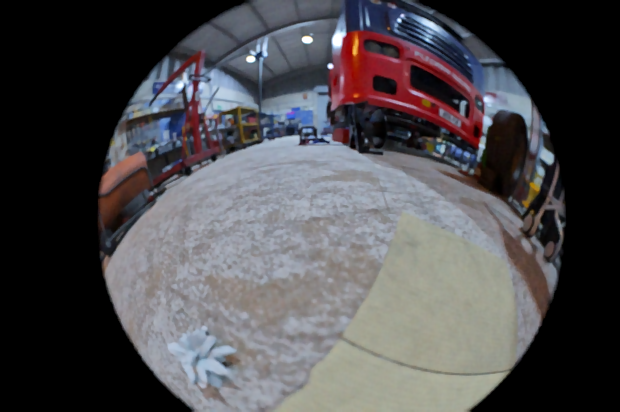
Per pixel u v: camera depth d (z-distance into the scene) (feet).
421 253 0.492
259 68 6.306
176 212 0.771
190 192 1.190
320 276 0.436
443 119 2.523
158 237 0.463
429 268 0.428
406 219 0.694
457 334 0.188
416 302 0.328
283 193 0.943
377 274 0.439
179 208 0.835
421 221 0.682
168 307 0.176
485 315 0.181
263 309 0.321
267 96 18.875
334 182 1.108
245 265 0.446
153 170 3.231
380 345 0.239
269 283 0.399
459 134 2.706
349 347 0.241
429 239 0.558
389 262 0.468
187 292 0.278
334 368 0.189
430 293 0.342
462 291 0.309
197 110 1.801
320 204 0.814
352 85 2.358
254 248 0.521
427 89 2.187
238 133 6.335
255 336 0.245
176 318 0.166
